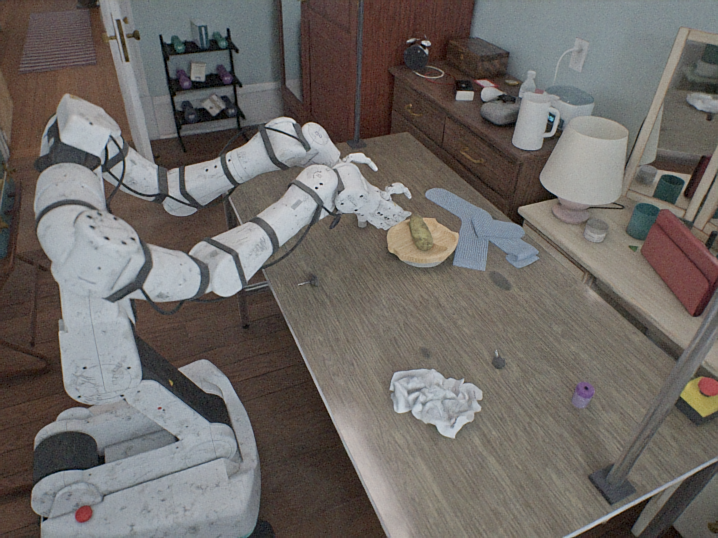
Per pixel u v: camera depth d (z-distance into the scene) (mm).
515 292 1373
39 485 1277
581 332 1264
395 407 1079
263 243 1053
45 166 903
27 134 3824
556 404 1097
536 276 1427
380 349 1206
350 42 2394
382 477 961
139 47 3433
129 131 3896
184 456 1390
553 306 1334
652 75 1740
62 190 813
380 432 1035
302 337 1229
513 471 976
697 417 1053
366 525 1677
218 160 1282
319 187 1135
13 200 2184
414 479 959
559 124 1856
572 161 1548
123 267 806
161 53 3509
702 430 1053
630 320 1844
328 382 1128
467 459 993
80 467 1329
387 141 2053
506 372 1162
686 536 1438
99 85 4617
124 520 1294
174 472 1414
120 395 1177
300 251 1487
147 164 1240
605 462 994
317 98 2975
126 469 1334
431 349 1210
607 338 1251
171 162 3534
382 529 1668
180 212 1332
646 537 1353
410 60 2300
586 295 1371
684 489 1203
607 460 997
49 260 2686
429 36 2461
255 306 2459
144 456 1360
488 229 1575
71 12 6566
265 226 1063
